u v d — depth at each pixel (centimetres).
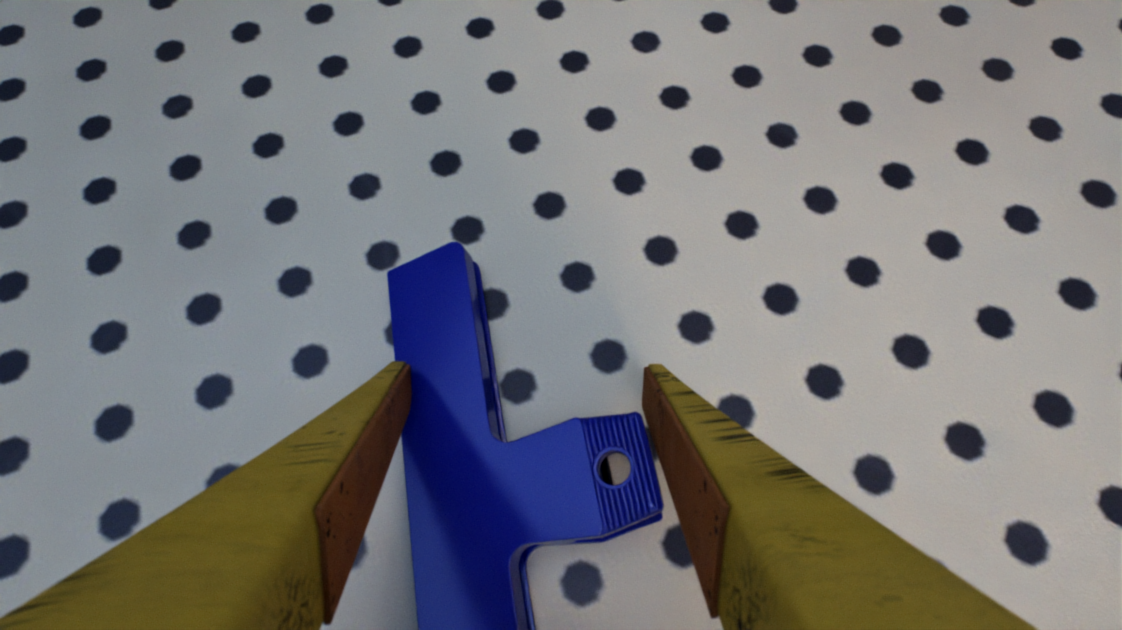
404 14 24.2
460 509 15.7
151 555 8.4
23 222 20.8
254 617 7.7
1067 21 23.5
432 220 20.6
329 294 19.6
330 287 19.7
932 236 20.1
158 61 23.5
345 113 22.4
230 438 17.9
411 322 17.8
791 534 9.3
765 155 21.4
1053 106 22.0
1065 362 18.4
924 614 7.7
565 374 18.5
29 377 18.7
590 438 15.6
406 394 16.3
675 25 23.8
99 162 21.7
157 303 19.6
